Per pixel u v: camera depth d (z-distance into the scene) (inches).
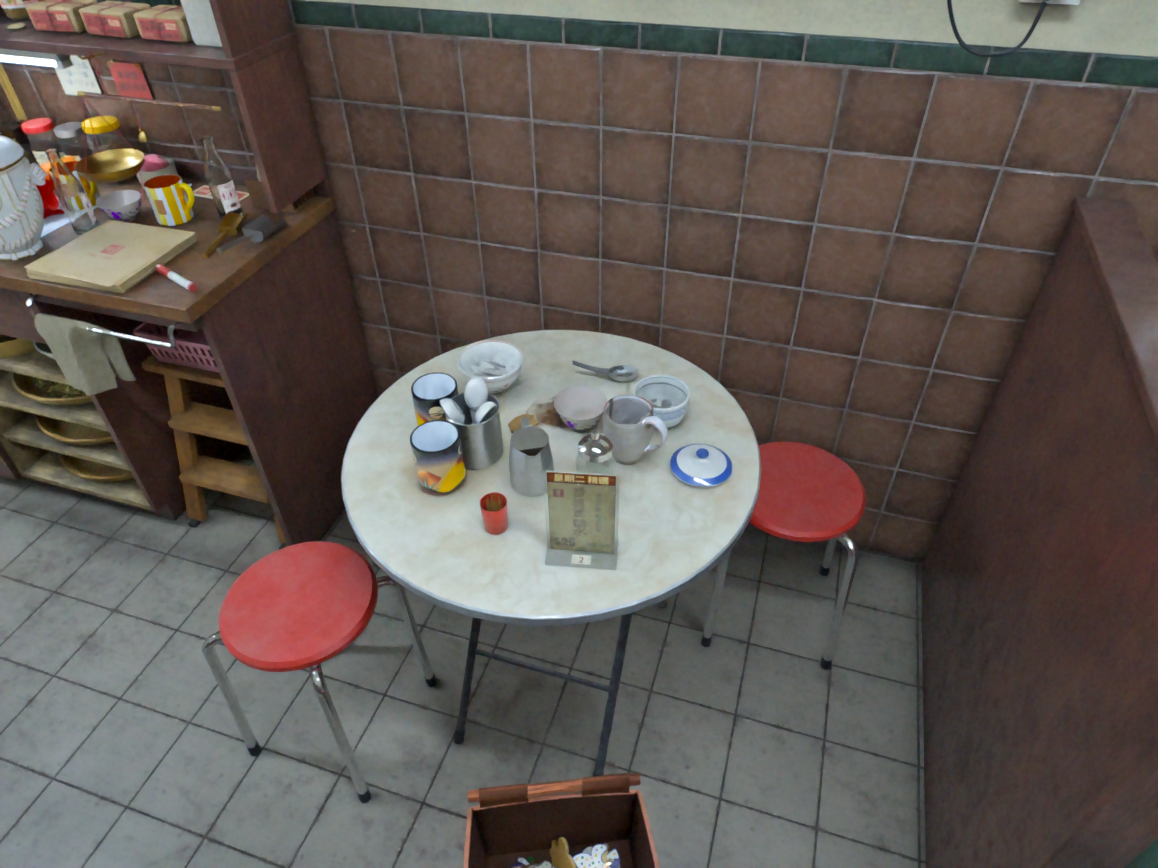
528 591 45.75
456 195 72.29
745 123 60.09
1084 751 38.57
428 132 69.09
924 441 73.18
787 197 62.68
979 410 69.32
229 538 87.54
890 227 61.63
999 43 51.73
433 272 78.85
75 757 68.44
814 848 61.81
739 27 56.01
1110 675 37.49
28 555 86.10
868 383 71.15
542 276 74.97
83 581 83.23
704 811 64.10
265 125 65.63
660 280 71.18
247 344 68.92
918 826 62.95
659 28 57.72
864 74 55.39
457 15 61.79
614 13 58.05
